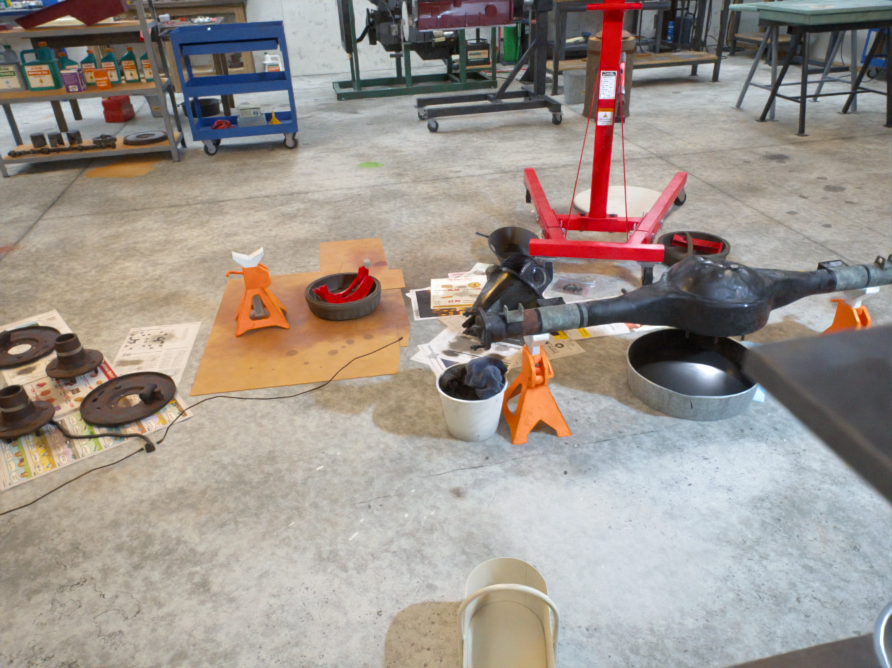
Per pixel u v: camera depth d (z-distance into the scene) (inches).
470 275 120.35
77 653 57.79
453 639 57.57
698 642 56.44
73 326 109.57
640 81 275.37
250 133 195.90
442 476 75.27
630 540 66.25
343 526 69.32
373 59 323.88
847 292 84.58
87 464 79.42
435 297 113.42
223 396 85.92
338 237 138.97
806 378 7.13
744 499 70.45
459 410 77.45
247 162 191.57
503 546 66.21
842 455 6.51
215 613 60.76
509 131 211.15
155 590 63.23
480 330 76.96
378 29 263.16
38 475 77.89
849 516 67.86
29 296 120.08
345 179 173.80
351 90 282.83
